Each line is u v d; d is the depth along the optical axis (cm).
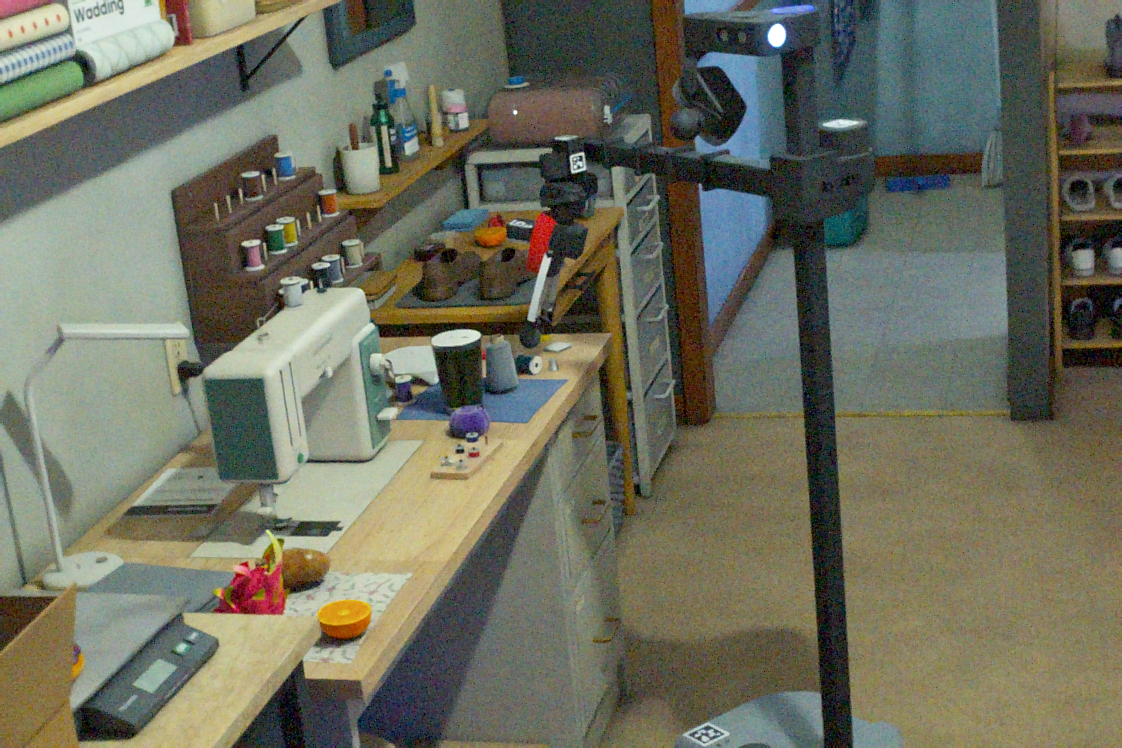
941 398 534.5
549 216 336.3
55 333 289.2
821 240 291.5
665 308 492.3
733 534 460.1
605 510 356.2
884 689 379.6
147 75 272.0
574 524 348.1
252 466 280.7
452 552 274.2
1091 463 478.4
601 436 369.3
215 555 282.2
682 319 525.9
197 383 335.0
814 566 308.5
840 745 315.8
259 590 248.4
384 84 426.1
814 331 294.4
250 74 353.5
